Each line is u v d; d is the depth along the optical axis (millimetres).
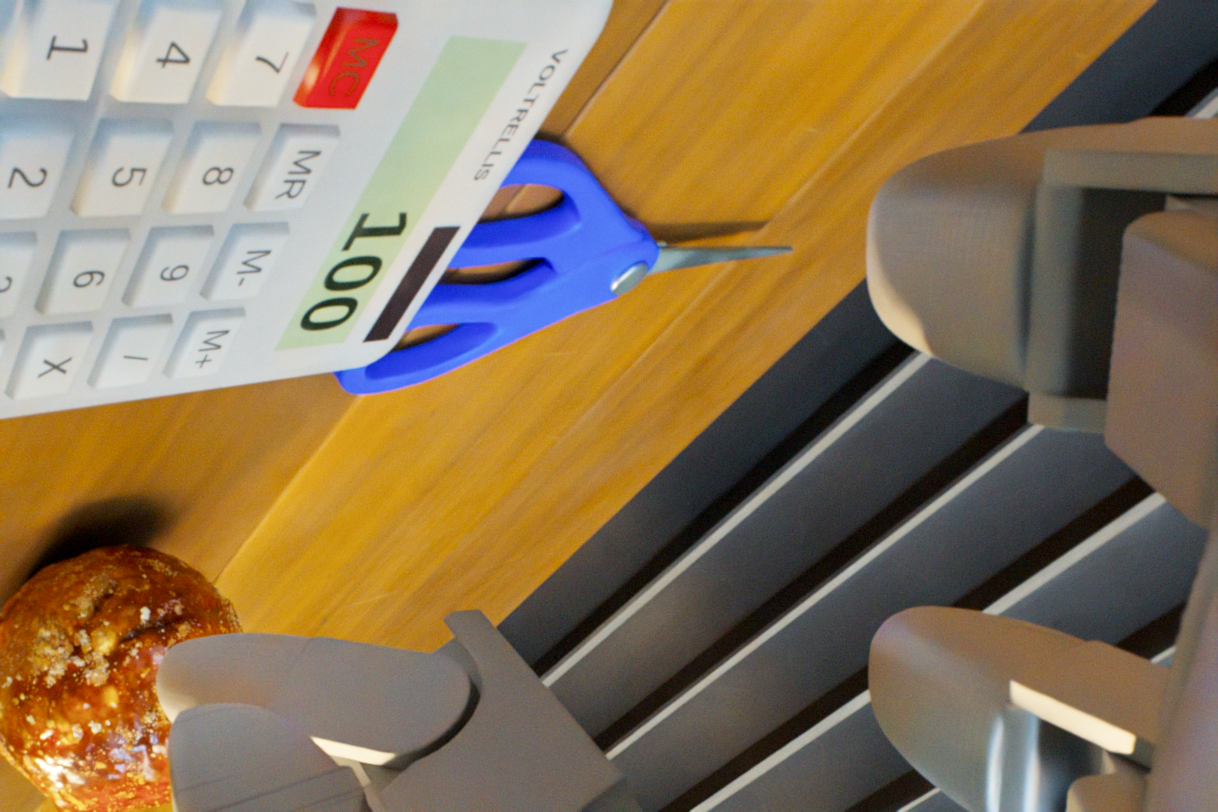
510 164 259
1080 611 680
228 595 435
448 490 479
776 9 312
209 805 103
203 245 223
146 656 314
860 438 714
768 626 767
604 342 442
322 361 287
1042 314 127
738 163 378
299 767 109
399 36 208
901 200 140
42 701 312
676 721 837
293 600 481
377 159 234
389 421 389
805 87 361
